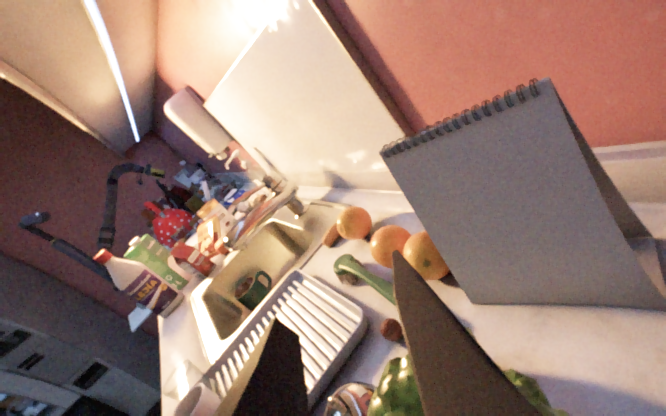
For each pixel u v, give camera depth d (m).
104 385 2.274
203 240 1.272
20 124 2.724
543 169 0.282
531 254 0.332
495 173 0.304
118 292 3.050
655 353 0.293
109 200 2.049
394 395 0.229
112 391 2.296
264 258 1.147
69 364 2.190
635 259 0.291
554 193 0.289
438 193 0.345
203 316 0.916
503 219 0.326
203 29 0.791
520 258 0.341
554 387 0.308
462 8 0.353
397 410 0.226
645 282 0.298
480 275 0.379
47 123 2.775
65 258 2.877
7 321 2.067
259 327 0.664
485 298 0.395
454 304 0.427
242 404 0.078
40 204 2.790
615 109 0.337
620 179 0.366
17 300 2.269
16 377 2.113
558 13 0.308
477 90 0.414
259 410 0.080
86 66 0.863
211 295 1.073
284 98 0.739
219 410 0.080
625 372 0.292
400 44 0.438
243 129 1.121
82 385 2.237
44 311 2.319
